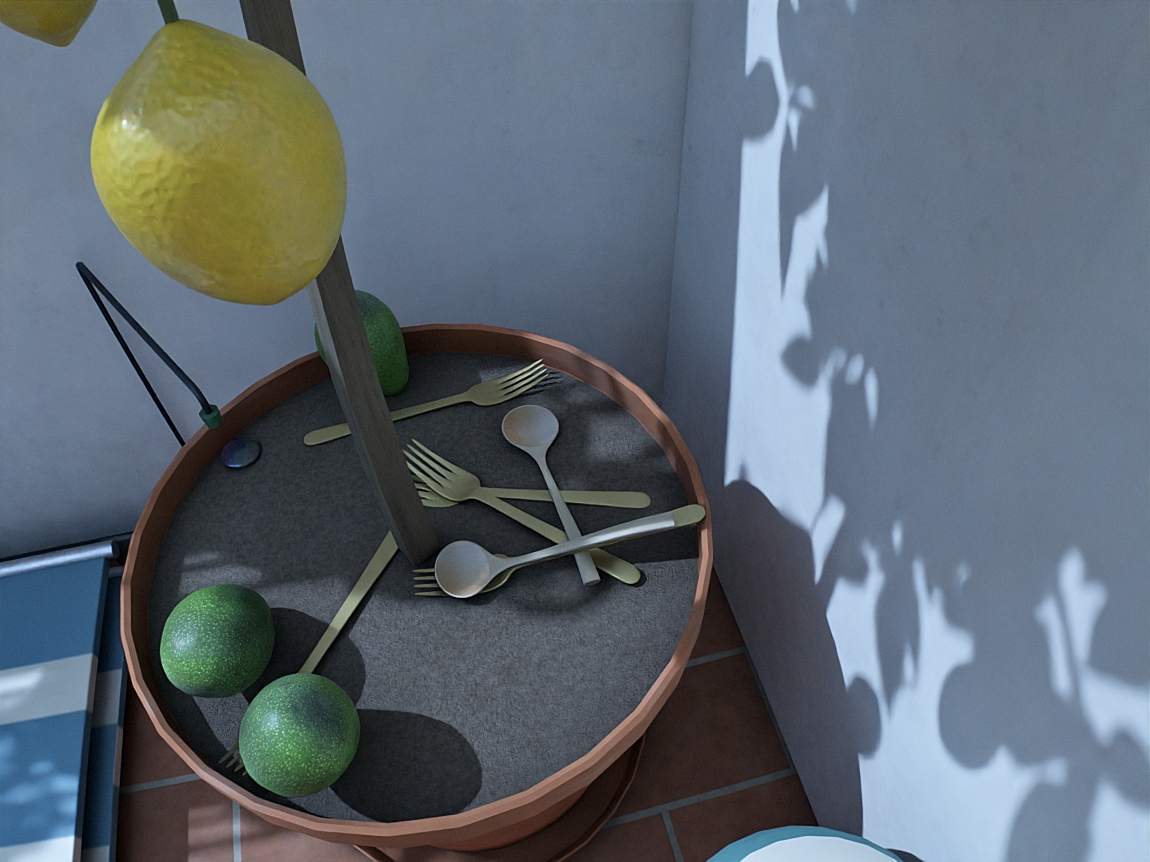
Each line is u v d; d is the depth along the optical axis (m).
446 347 0.688
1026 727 0.392
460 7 0.596
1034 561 0.366
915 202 0.404
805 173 0.516
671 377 0.946
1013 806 0.413
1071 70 0.282
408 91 0.637
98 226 0.649
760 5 0.521
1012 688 0.399
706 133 0.672
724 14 0.581
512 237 0.773
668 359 0.942
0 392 0.745
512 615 0.525
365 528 0.573
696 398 0.864
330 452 0.620
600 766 0.448
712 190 0.688
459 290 0.805
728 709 0.819
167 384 0.796
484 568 0.542
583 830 0.738
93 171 0.154
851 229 0.474
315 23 0.577
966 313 0.382
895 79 0.395
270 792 0.450
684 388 0.901
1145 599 0.299
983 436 0.389
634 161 0.742
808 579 0.653
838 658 0.621
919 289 0.418
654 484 0.593
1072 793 0.361
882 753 0.571
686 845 0.731
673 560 0.550
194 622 0.435
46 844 0.647
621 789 0.751
